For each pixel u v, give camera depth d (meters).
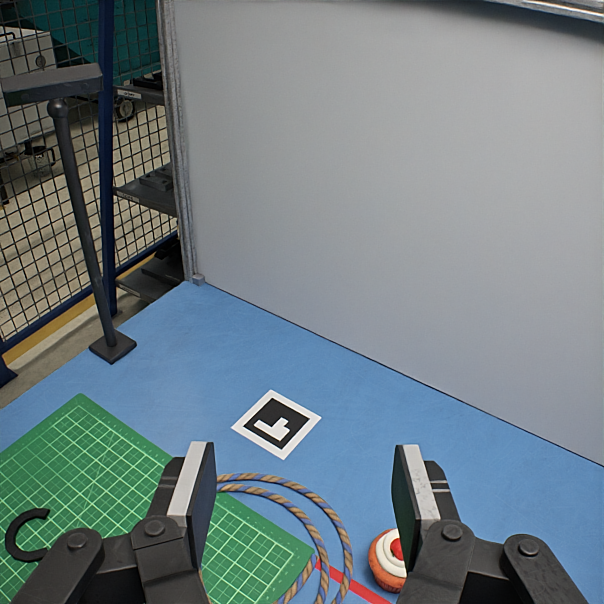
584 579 0.615
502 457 0.763
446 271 0.739
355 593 0.604
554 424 0.765
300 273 0.905
